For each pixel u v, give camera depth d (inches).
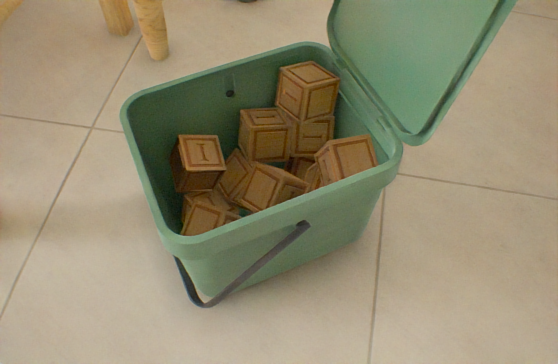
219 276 19.61
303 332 21.68
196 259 16.82
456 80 15.52
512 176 26.67
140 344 21.25
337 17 20.64
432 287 22.92
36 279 22.90
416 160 27.23
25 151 27.40
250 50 32.35
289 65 22.25
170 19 34.29
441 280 23.13
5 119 28.84
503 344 21.30
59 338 21.28
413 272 23.37
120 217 24.97
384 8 17.89
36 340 21.18
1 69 31.47
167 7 35.12
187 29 33.62
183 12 34.76
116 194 25.77
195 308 22.26
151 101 20.34
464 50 15.00
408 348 21.26
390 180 18.60
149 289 22.75
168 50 31.80
